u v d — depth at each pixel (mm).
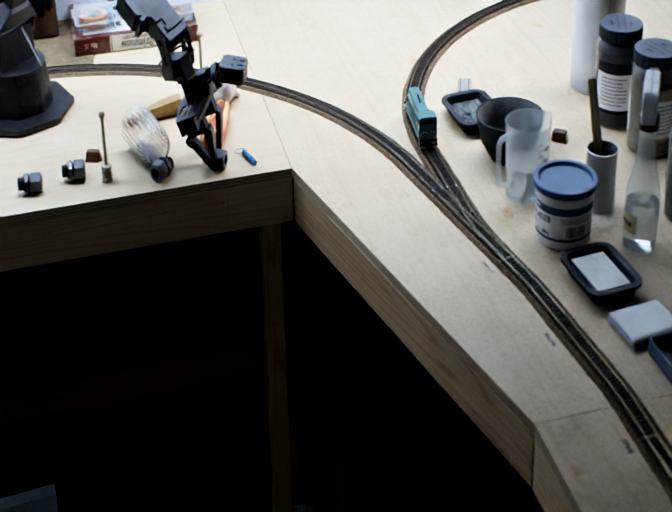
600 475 1699
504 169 2349
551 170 2153
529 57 2723
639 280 2007
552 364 1890
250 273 3123
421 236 2177
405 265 2109
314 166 2379
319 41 2819
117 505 2948
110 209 2317
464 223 2193
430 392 3633
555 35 2807
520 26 2851
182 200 2346
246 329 2917
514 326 1967
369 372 3554
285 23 2902
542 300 2000
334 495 3110
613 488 1679
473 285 2057
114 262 3041
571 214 2097
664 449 1726
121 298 3055
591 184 2101
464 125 2435
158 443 3028
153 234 2357
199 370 2882
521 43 2780
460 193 2271
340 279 3418
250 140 2466
